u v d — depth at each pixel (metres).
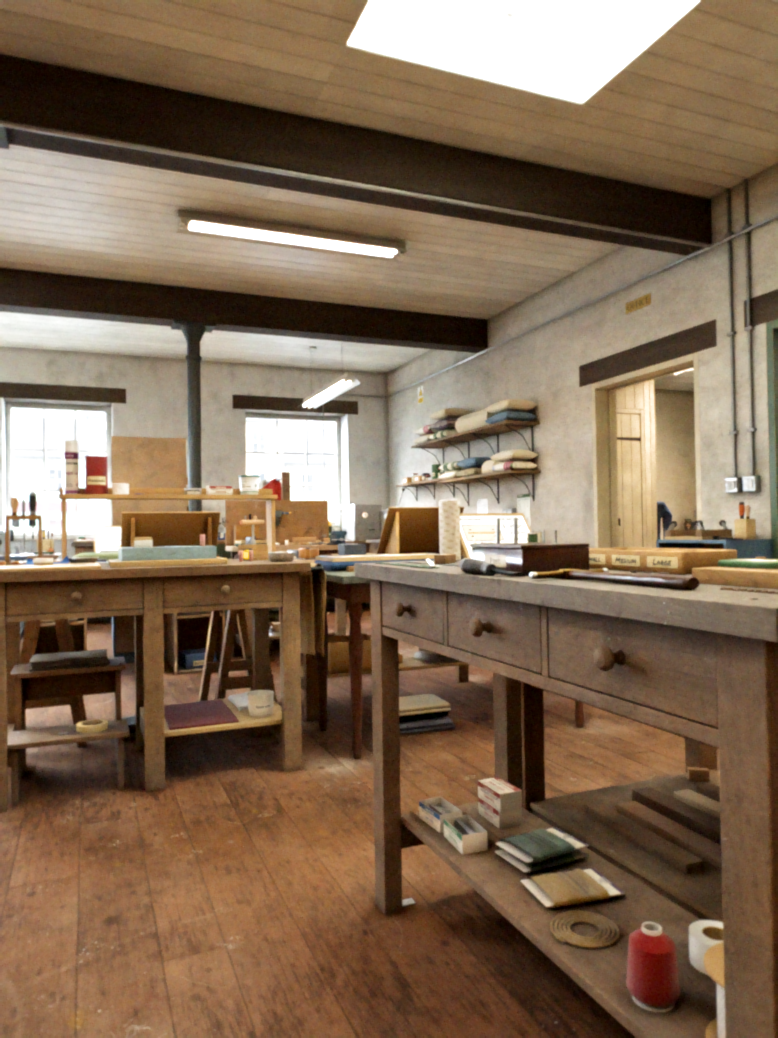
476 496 7.446
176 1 2.832
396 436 9.354
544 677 1.203
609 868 1.572
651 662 0.974
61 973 1.632
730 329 4.469
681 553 1.296
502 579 1.259
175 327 6.227
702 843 1.785
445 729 3.572
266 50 3.130
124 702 4.254
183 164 3.522
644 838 1.819
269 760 3.132
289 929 1.798
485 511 7.273
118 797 2.719
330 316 6.598
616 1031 1.417
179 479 5.704
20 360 8.008
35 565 2.823
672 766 2.971
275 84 3.368
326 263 5.633
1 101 3.117
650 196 4.438
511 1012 1.478
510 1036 1.408
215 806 2.614
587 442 5.789
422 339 6.939
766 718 0.805
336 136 3.684
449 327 7.050
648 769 2.938
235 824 2.450
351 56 3.177
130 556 2.852
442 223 4.927
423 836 1.760
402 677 4.846
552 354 6.213
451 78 3.343
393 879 1.865
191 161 3.494
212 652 4.058
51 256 5.401
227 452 8.836
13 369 7.981
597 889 1.447
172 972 1.630
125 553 2.845
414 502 8.857
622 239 4.527
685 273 4.829
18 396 7.994
